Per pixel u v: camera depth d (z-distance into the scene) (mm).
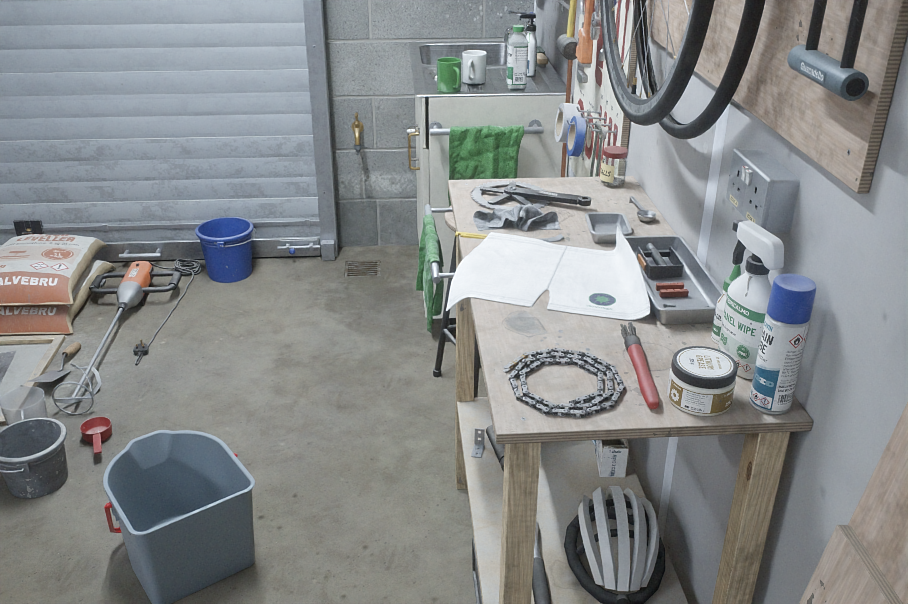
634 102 1626
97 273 3503
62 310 3203
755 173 1285
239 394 2862
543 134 2819
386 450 2605
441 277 1725
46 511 2365
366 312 3355
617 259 1670
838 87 1008
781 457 1265
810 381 1234
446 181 2870
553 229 1813
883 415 1050
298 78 3452
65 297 3150
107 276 3469
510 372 1332
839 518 1164
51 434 2499
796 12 1207
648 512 1780
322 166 3596
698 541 1724
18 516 2347
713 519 1637
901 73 991
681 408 1243
